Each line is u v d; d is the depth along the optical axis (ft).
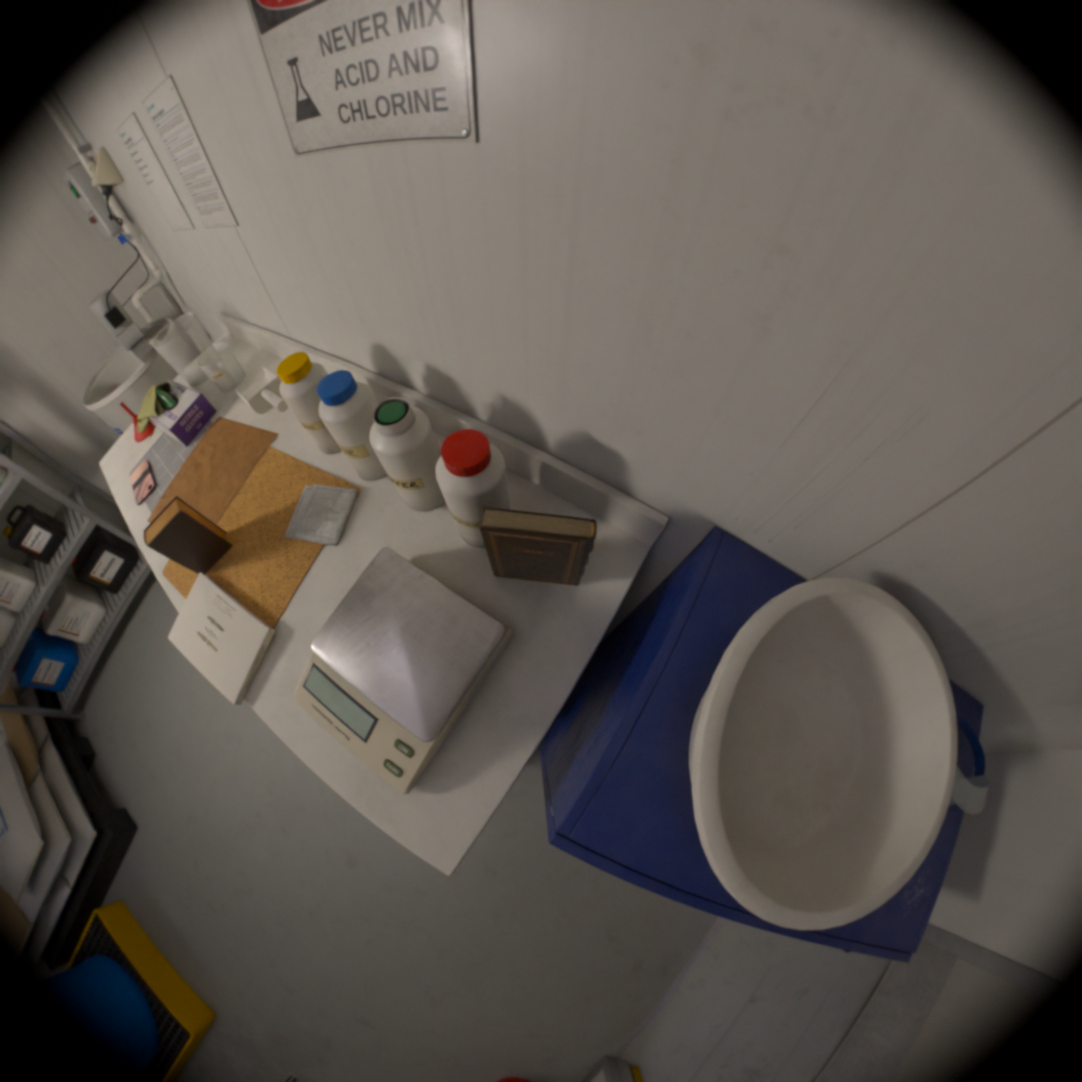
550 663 1.759
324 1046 2.010
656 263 0.860
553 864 3.520
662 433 1.405
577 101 0.545
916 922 0.818
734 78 0.370
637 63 0.418
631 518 1.897
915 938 0.779
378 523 2.026
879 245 0.493
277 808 3.511
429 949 2.937
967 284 0.414
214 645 1.614
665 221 0.742
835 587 1.069
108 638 3.793
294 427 2.314
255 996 2.189
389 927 3.020
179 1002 1.695
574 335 1.234
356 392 1.658
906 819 0.818
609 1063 2.127
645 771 1.225
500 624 1.584
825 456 1.037
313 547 1.941
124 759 3.338
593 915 3.240
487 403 1.868
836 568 1.386
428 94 0.609
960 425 0.645
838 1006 2.262
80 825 2.201
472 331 1.470
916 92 0.218
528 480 2.169
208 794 3.418
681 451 1.425
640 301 0.990
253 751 3.779
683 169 0.603
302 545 1.943
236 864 3.067
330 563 1.917
